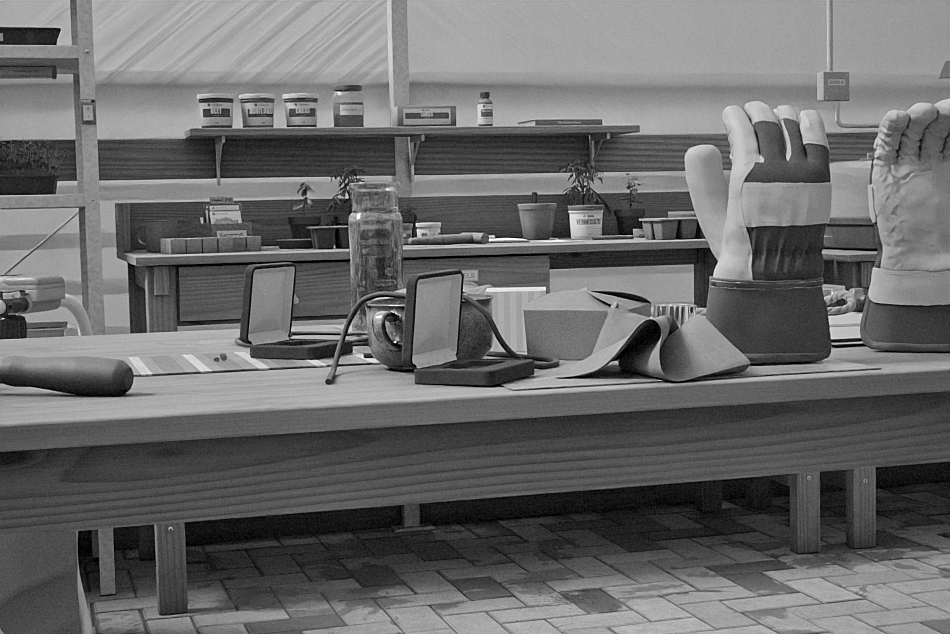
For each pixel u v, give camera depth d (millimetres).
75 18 4133
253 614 3620
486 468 1260
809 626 3412
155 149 4257
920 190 1457
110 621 3588
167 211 4209
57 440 1123
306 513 4486
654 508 4767
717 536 4353
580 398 1239
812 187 1362
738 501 4849
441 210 4432
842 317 1798
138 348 1704
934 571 3890
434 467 1248
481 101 4403
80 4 3715
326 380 1309
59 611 3259
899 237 1463
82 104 3722
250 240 3770
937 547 4151
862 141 4888
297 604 3705
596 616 3538
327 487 1223
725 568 3971
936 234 1460
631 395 1251
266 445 1207
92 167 3748
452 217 4442
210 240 3696
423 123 4337
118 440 1135
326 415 1179
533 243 3908
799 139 1382
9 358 1278
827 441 1350
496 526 4553
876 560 4029
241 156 4326
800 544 4100
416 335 1310
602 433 1288
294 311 3661
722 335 1321
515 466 1268
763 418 1330
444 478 1251
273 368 1441
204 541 4405
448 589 3816
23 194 3775
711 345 1312
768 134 1378
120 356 1613
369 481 1233
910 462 1375
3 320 3121
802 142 1386
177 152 4275
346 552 4255
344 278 3691
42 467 1159
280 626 3513
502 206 4484
